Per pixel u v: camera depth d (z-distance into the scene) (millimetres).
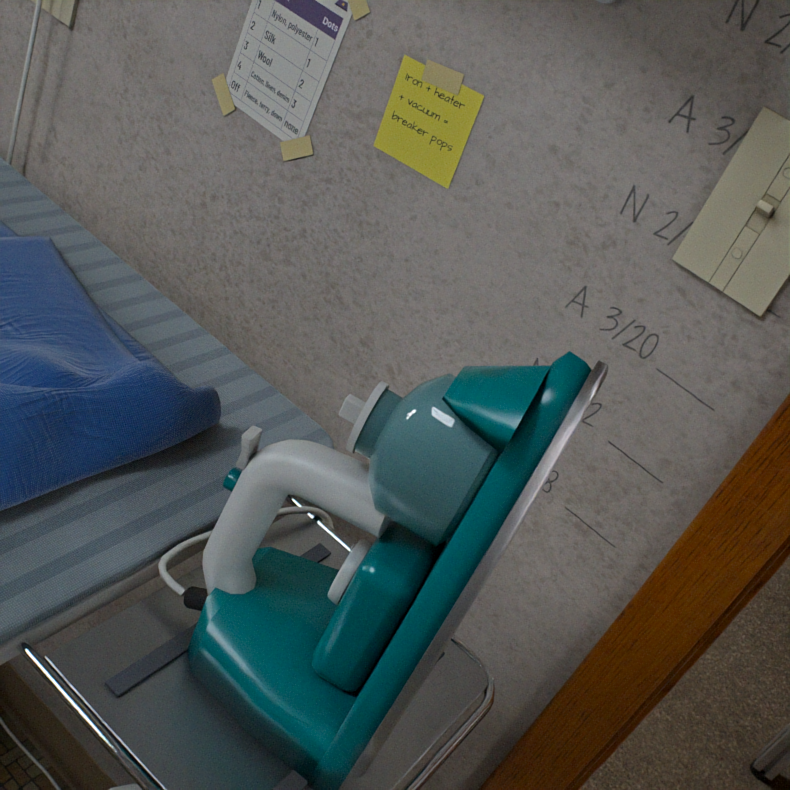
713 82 557
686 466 637
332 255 768
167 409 629
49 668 502
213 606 516
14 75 952
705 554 630
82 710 489
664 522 658
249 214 810
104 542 569
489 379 417
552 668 753
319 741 487
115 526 583
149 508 607
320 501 472
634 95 588
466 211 684
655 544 667
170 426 633
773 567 665
